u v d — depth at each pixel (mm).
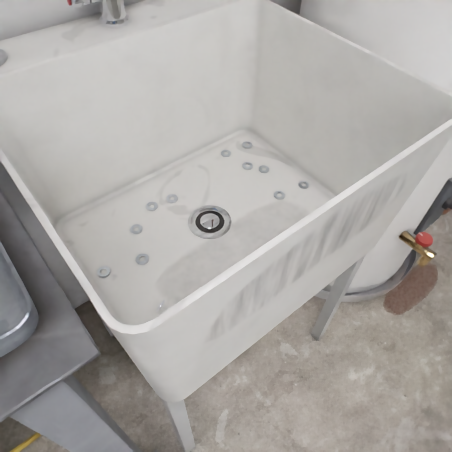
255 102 939
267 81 874
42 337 292
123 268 739
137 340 352
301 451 1035
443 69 694
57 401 376
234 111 951
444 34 650
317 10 777
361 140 743
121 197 853
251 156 946
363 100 701
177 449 1032
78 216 817
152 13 729
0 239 347
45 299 311
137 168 861
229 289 400
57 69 629
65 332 294
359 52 665
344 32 736
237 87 910
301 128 855
